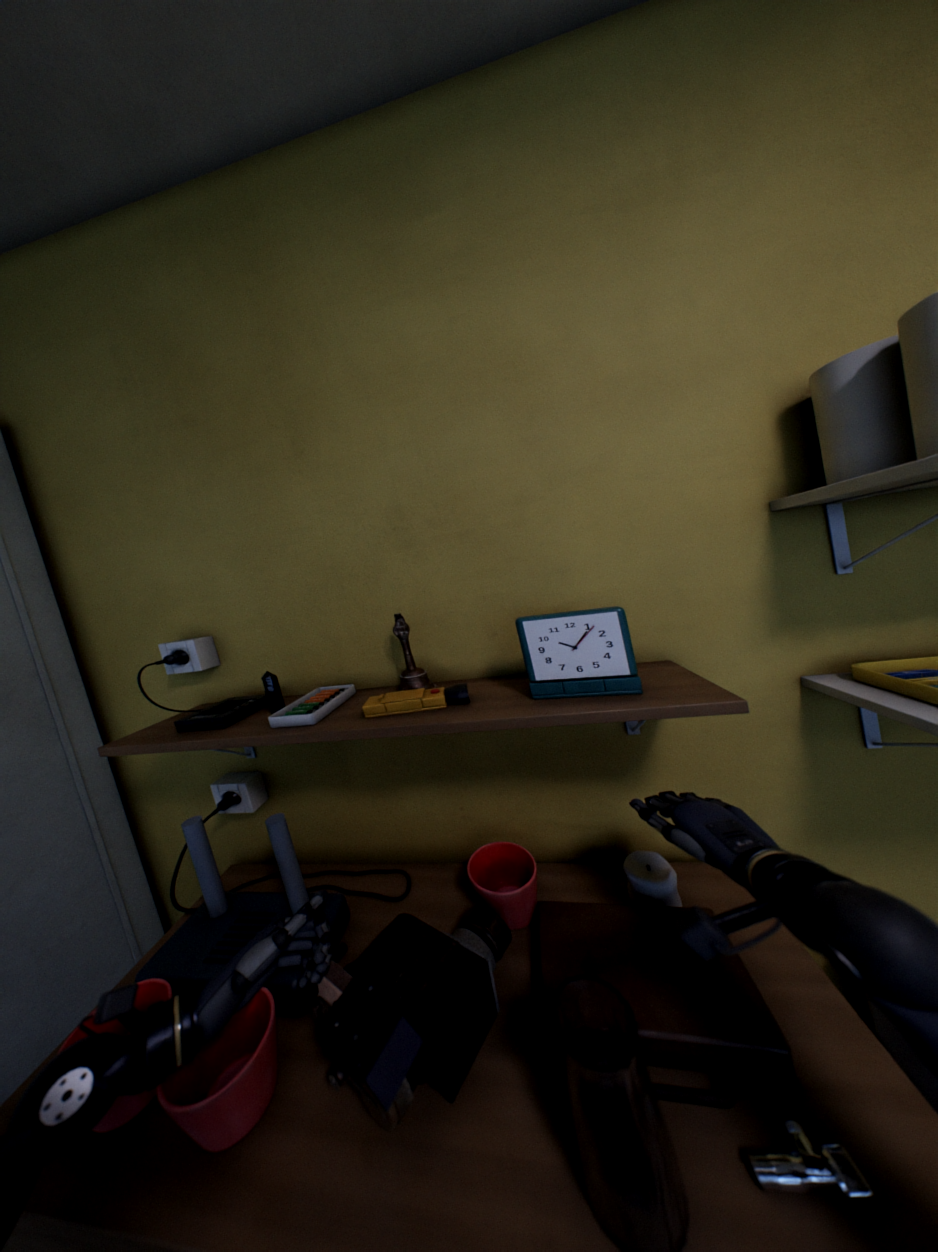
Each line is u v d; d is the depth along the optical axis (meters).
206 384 0.684
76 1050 0.324
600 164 0.544
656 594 0.597
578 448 0.592
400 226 0.598
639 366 0.565
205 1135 0.354
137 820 0.828
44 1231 0.338
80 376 0.725
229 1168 0.352
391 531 0.657
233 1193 0.336
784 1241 0.276
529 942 0.526
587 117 0.540
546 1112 0.359
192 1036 0.347
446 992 0.412
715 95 0.512
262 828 0.775
